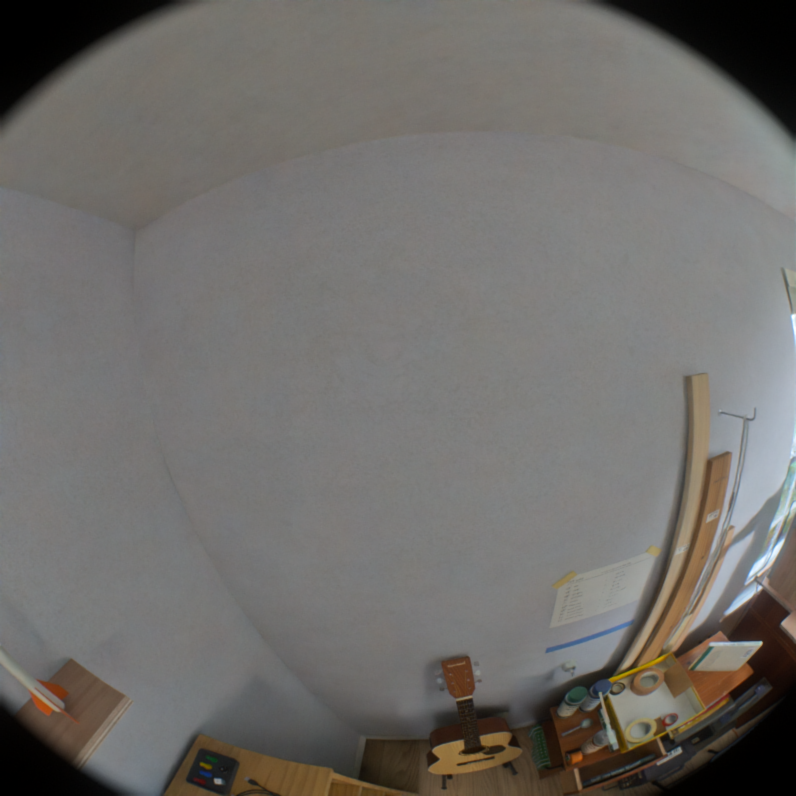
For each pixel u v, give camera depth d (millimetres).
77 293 351
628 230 407
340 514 553
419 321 481
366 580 579
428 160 420
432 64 199
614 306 443
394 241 459
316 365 507
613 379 467
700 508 457
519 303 461
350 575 580
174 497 570
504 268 452
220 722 320
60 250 283
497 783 376
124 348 489
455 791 373
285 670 670
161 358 530
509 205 427
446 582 566
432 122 367
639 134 280
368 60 185
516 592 561
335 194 448
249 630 627
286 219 463
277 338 504
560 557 537
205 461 560
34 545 207
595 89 186
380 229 457
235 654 525
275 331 502
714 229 360
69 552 268
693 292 410
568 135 364
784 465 432
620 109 220
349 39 133
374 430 519
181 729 220
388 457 525
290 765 202
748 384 423
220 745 220
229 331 509
